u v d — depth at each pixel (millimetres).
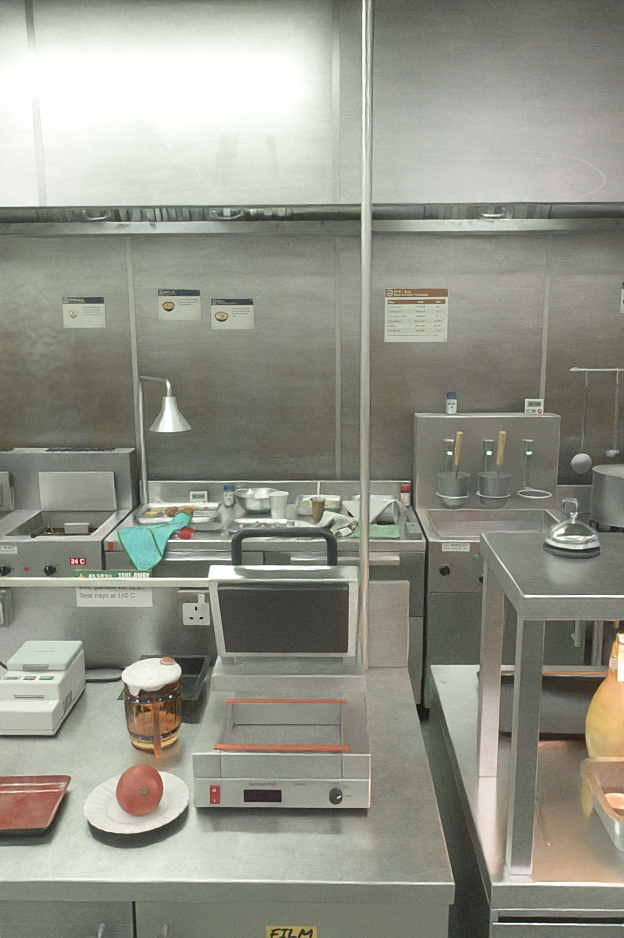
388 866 1135
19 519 3265
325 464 3584
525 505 3391
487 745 1341
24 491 3423
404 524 3156
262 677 1437
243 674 1440
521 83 2329
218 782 1247
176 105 2360
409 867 1133
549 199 2391
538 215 3233
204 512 3357
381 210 3216
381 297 3435
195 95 2353
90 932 1162
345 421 3544
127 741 1471
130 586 1730
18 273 3445
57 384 3537
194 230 3239
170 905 1151
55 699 1519
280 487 3496
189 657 1728
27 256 3431
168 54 2333
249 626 1350
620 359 3467
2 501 3363
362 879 1110
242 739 1358
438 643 3008
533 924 1107
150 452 3589
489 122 2352
